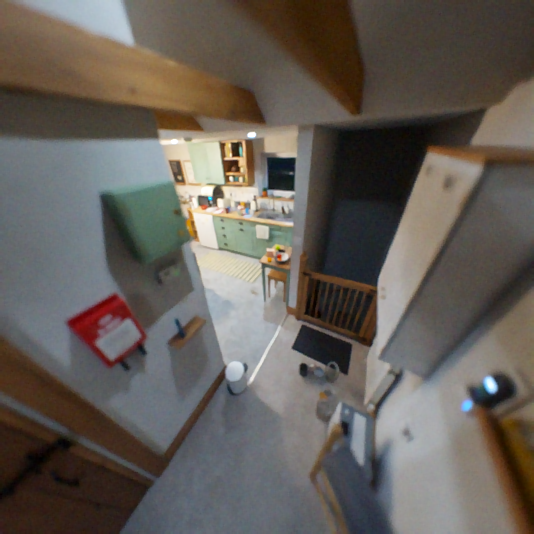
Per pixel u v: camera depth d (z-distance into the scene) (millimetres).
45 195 559
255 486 1266
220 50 1006
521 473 356
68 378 717
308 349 2086
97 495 939
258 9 225
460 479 581
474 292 627
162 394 1181
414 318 776
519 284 555
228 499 1225
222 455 1401
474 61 773
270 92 1157
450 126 1478
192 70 806
